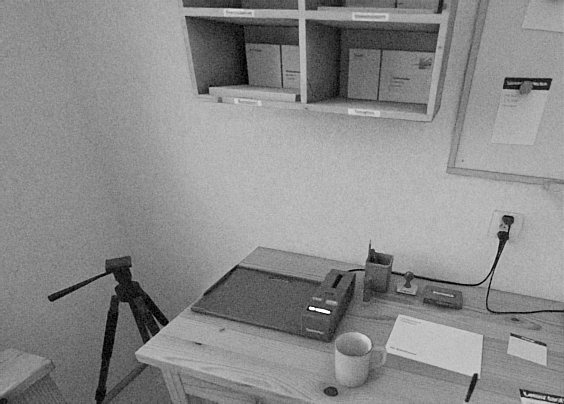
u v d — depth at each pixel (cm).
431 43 85.2
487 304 104.2
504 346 89.8
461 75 87.3
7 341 113.3
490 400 75.2
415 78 86.8
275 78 94.9
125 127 122.4
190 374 80.1
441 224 108.6
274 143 110.2
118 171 133.4
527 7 76.5
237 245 135.9
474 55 83.1
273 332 90.3
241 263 119.0
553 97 83.5
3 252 107.5
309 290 105.1
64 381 134.9
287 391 74.7
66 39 111.6
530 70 82.1
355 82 90.6
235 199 125.1
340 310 92.2
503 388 78.1
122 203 141.3
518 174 94.2
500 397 76.0
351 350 80.2
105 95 118.1
